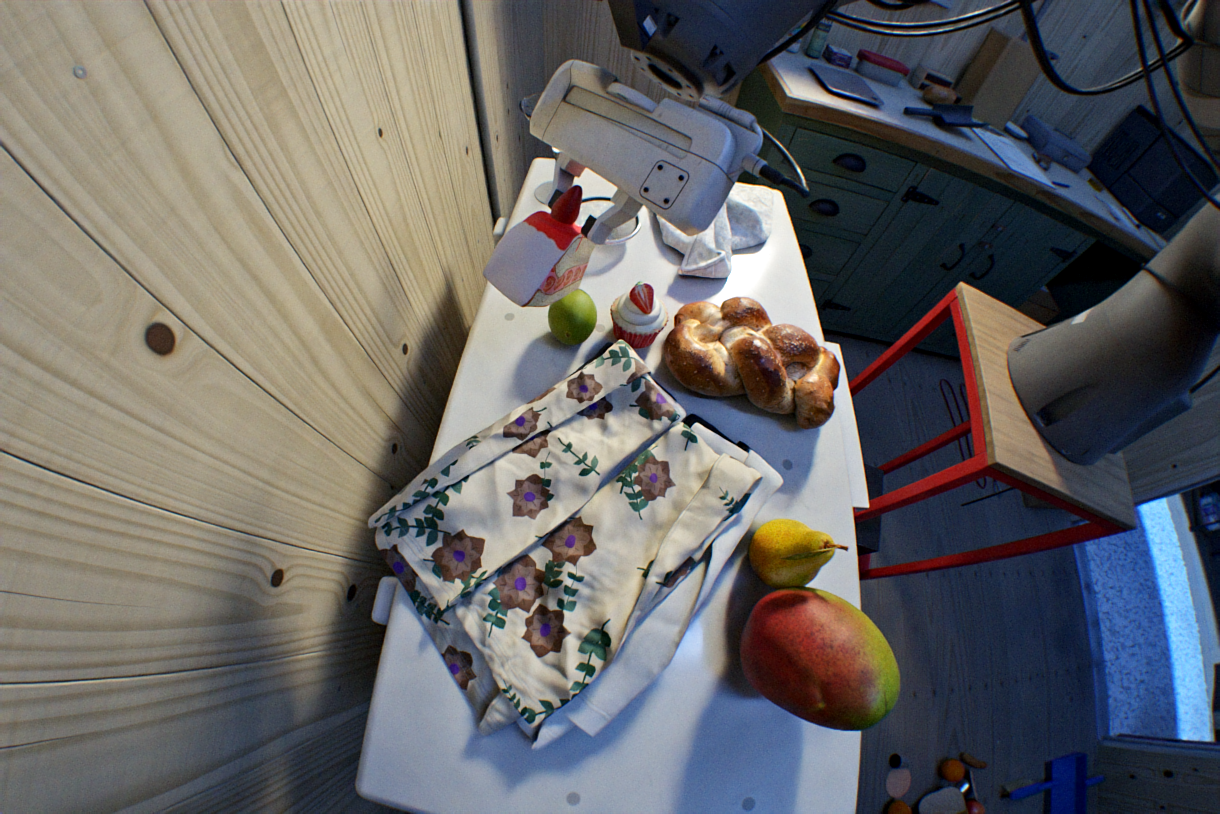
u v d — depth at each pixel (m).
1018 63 0.690
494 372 0.457
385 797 0.262
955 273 1.083
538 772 0.278
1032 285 1.010
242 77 0.229
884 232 1.037
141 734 0.190
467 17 0.552
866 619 0.249
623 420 0.402
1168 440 0.759
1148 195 0.670
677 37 0.202
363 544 0.559
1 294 0.114
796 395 0.394
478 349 0.472
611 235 0.569
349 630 0.524
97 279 0.168
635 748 0.288
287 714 0.373
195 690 0.250
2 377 0.120
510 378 0.454
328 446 0.454
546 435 0.390
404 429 0.667
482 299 0.512
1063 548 1.098
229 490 0.303
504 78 0.846
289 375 0.371
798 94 0.761
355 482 0.525
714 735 0.291
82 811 0.127
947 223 0.939
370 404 0.545
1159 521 1.101
